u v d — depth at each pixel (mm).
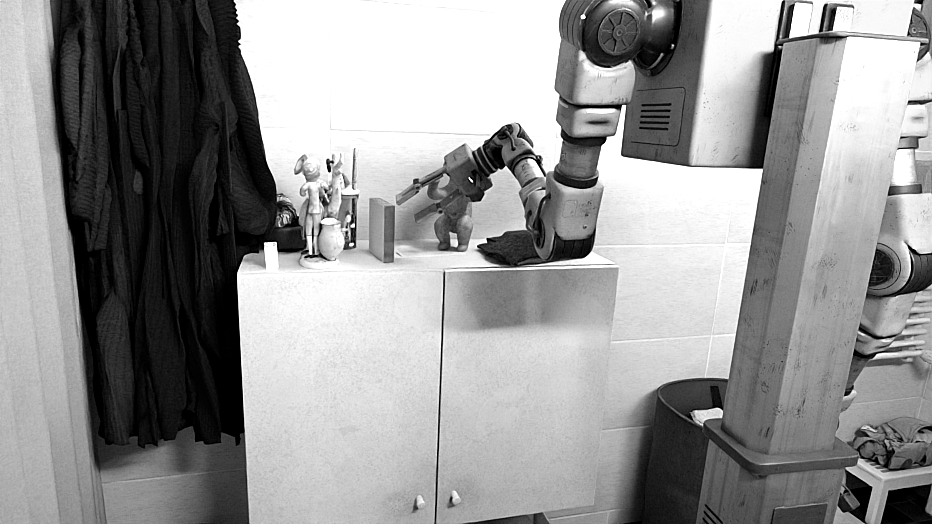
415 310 1240
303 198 1442
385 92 1431
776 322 701
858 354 917
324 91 1394
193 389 1309
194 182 1168
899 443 1970
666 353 1836
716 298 1834
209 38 1167
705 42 698
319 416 1242
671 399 1862
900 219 833
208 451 1535
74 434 1288
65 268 1212
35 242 1104
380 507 1334
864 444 2039
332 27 1365
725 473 765
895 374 2118
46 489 1122
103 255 1265
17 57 1032
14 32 1022
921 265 832
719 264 1806
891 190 847
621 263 1716
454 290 1252
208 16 1195
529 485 1425
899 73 638
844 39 617
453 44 1444
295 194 1435
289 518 1282
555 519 1883
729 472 757
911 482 1995
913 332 1968
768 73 721
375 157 1462
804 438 737
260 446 1225
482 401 1335
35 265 1111
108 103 1201
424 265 1271
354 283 1192
